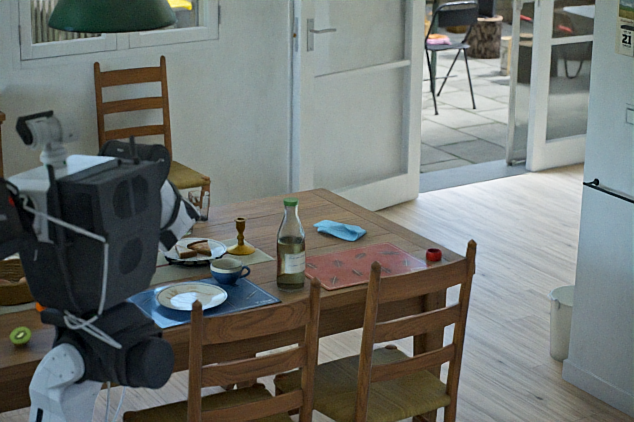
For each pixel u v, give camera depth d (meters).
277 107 6.413
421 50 6.702
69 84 5.765
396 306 3.884
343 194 6.535
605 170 4.464
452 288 5.717
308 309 3.232
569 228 6.535
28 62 5.626
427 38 8.740
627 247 4.427
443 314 3.532
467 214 6.733
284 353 3.242
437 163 7.660
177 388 4.710
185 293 3.606
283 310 3.180
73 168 2.692
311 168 6.323
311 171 6.328
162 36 5.955
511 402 4.634
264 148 6.439
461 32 11.913
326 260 3.897
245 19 6.173
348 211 4.373
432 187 7.172
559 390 4.730
